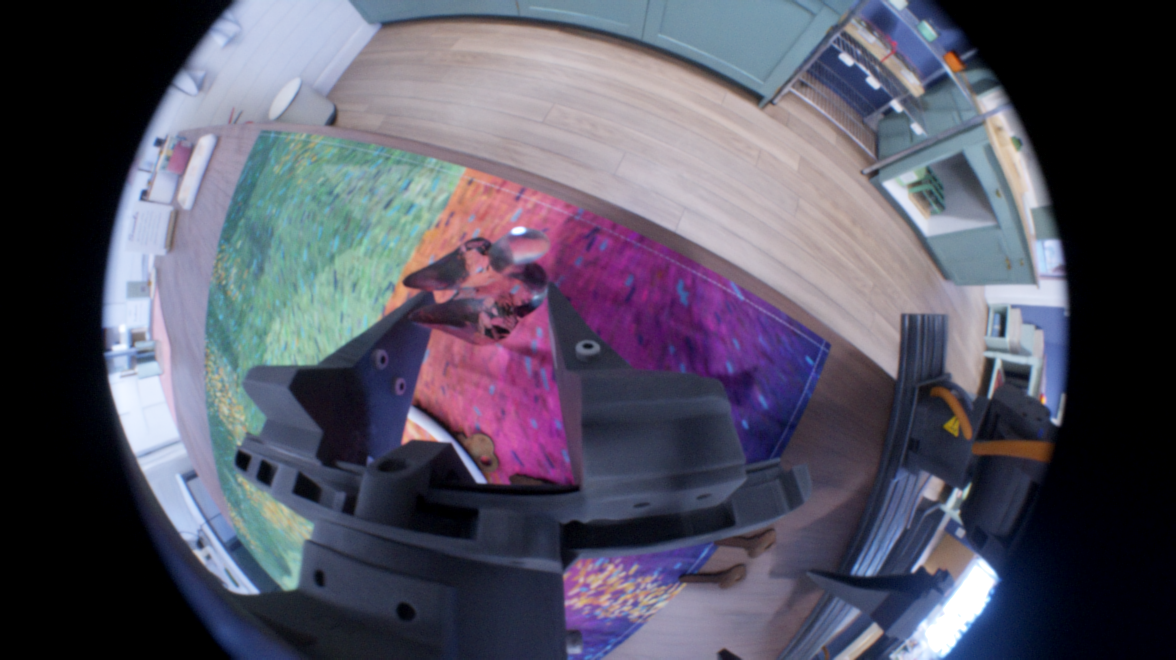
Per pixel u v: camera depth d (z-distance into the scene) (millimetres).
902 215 973
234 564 399
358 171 141
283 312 148
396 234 143
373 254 144
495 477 150
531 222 142
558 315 100
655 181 1029
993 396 52
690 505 55
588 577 154
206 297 152
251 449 54
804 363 143
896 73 436
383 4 712
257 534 171
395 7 763
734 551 152
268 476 53
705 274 141
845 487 148
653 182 1029
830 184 1003
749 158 1011
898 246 1005
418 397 148
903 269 1012
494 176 141
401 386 96
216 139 135
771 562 153
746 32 615
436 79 1009
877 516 130
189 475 491
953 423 82
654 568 152
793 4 379
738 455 50
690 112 1004
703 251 142
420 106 1020
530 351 145
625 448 52
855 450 146
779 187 1015
